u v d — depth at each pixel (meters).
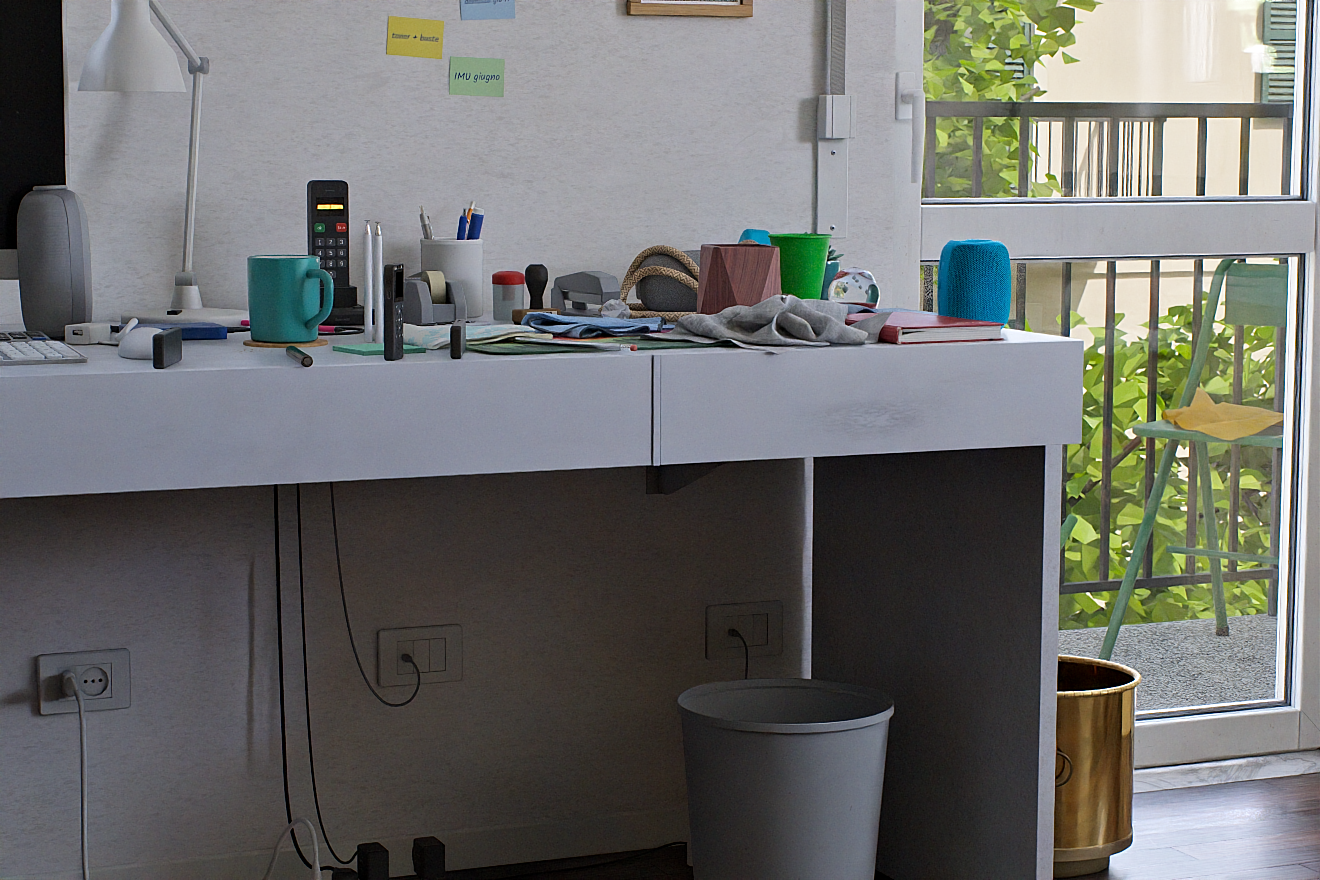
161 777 3.537
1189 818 3.996
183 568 3.517
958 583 3.469
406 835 3.675
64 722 3.478
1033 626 3.303
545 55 3.635
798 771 3.265
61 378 2.741
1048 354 3.195
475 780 3.711
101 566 3.475
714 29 3.727
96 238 3.426
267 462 2.835
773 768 3.265
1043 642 3.289
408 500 3.628
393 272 2.891
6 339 2.961
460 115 3.597
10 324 3.380
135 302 3.454
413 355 2.969
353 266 3.562
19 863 3.476
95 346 3.067
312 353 2.989
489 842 3.719
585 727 3.768
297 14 3.495
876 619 3.680
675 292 3.566
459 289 3.356
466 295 3.513
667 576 3.791
